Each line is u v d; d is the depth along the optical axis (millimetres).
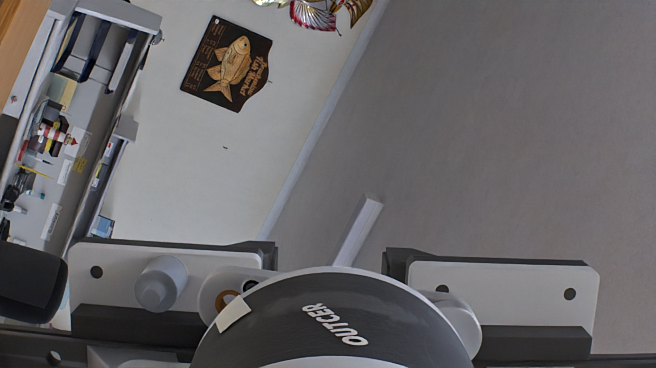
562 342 168
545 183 3101
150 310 160
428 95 4533
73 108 3560
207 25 5807
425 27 4979
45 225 3773
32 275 2620
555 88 3284
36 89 2881
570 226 2841
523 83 3558
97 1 3213
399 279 225
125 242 178
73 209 3763
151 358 160
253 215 6497
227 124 6147
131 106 5968
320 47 6007
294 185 6369
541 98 3363
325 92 6160
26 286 2550
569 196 2916
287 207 6321
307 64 6047
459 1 4616
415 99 4692
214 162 6258
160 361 151
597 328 2487
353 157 5320
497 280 174
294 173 6381
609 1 3113
